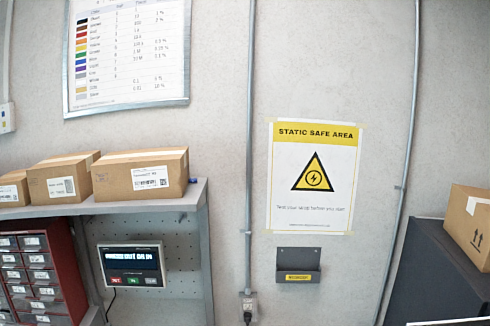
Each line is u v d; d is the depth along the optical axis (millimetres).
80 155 926
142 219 1135
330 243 1236
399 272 1236
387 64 917
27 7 709
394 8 811
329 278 1311
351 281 1321
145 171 865
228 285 1313
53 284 1040
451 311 854
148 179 877
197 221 1147
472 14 783
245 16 840
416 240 1092
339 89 966
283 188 1128
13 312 1116
